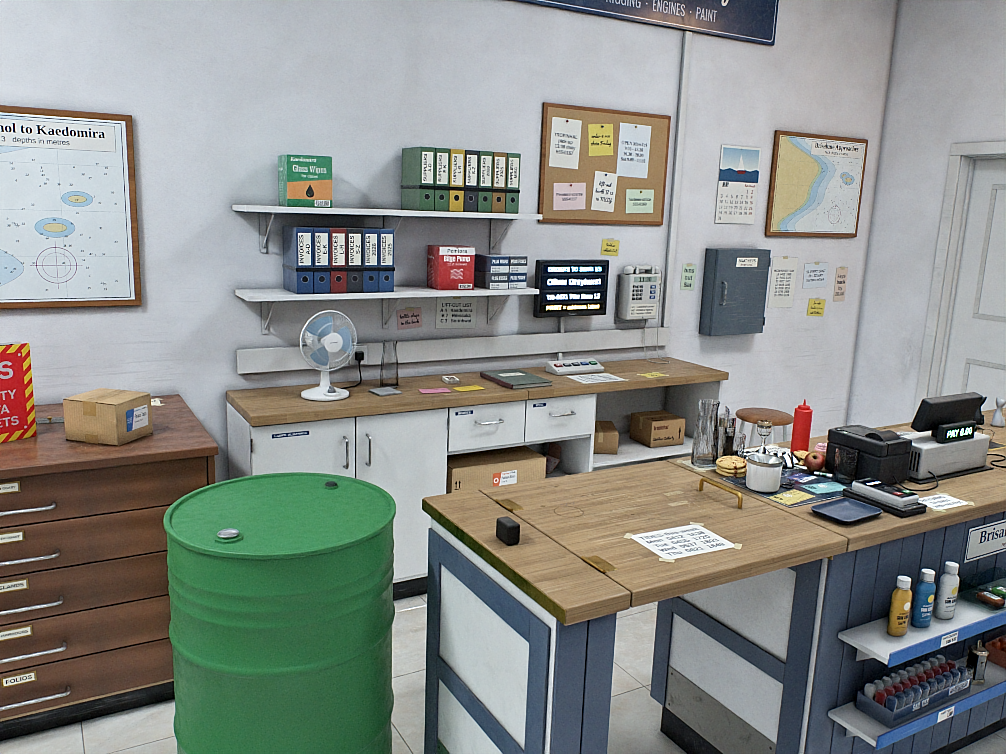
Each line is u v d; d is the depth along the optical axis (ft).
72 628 8.454
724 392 15.992
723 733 8.119
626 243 14.144
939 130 15.715
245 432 10.319
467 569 6.630
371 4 11.247
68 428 8.711
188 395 11.058
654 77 13.764
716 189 14.899
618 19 13.206
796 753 7.301
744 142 15.010
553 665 5.626
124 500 8.462
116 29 9.833
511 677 6.160
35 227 9.754
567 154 13.162
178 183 10.493
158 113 10.226
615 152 13.607
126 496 8.464
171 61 10.186
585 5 12.787
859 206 16.754
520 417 11.970
